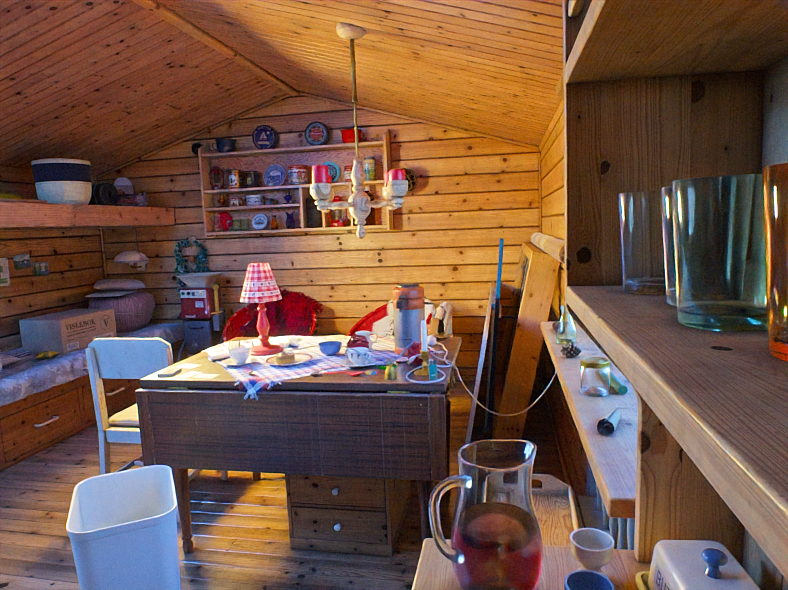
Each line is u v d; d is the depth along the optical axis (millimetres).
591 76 586
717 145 596
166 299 4977
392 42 2358
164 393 2064
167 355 2410
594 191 625
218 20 2726
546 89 2490
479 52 2184
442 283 4508
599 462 839
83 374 3707
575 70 561
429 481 2001
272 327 4510
